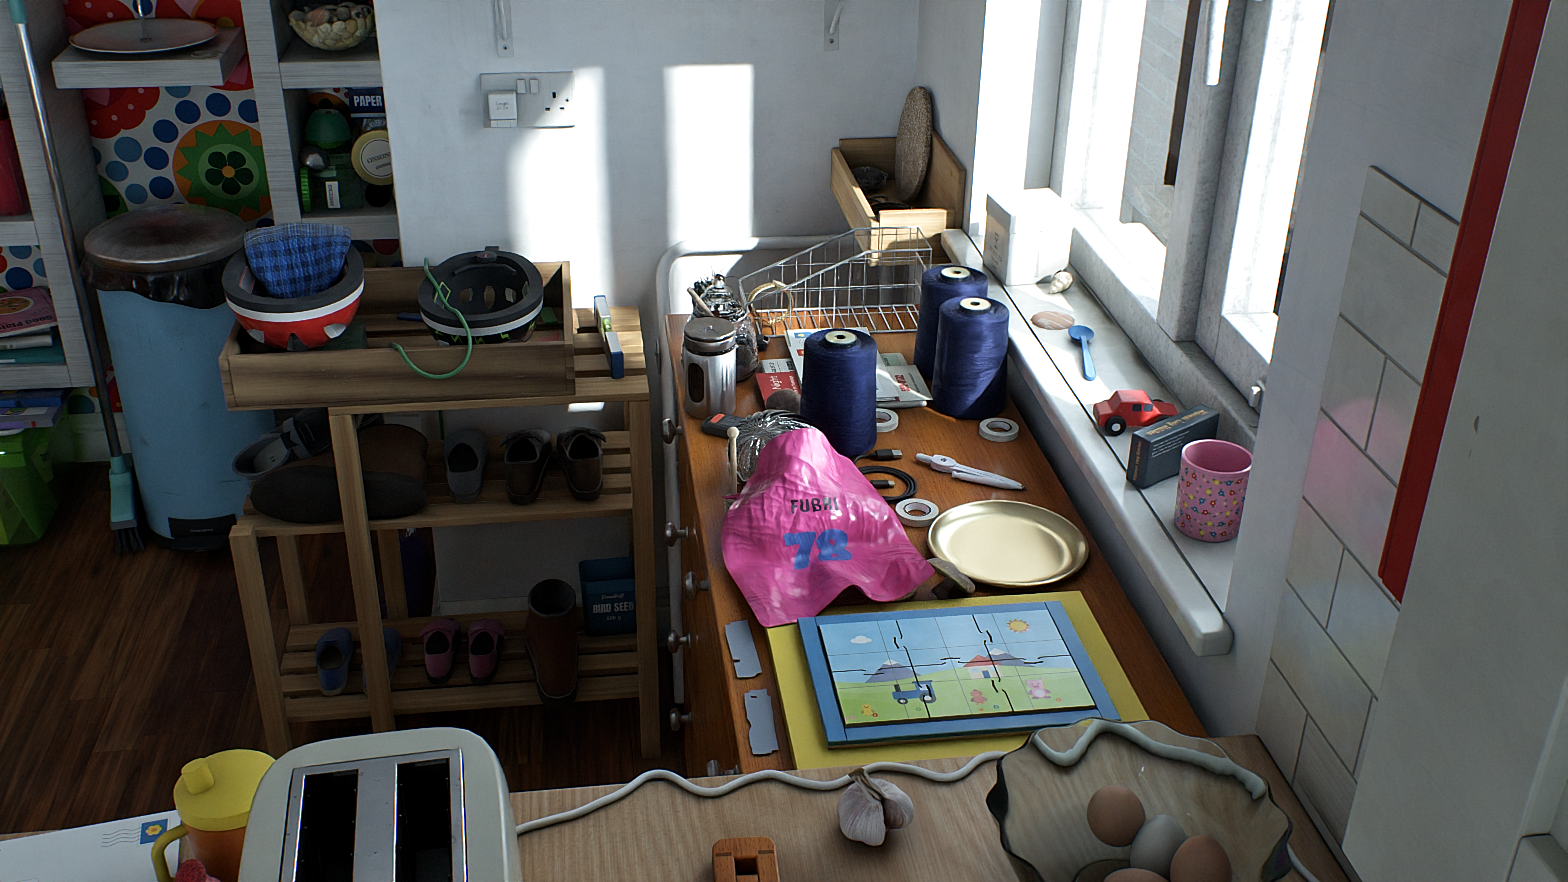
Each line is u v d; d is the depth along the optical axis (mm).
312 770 969
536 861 1168
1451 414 403
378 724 2533
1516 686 381
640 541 2434
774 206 2571
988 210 2065
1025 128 2142
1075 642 1454
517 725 2715
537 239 2542
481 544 2802
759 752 1340
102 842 1174
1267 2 1525
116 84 2907
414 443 2490
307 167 3063
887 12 2443
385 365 2236
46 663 2856
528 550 2821
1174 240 1735
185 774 1086
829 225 2600
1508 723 385
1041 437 1905
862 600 1544
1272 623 1281
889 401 1913
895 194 2495
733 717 1388
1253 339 1615
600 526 2818
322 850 996
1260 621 1304
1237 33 1592
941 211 2225
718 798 1232
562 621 2498
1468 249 428
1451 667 409
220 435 3093
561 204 2520
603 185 2514
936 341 1965
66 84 2895
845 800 1186
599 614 2721
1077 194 2138
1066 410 1725
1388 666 442
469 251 2536
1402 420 1050
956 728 1340
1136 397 1671
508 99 2390
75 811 2510
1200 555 1463
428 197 2484
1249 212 1621
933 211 2224
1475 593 396
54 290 3057
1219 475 1445
